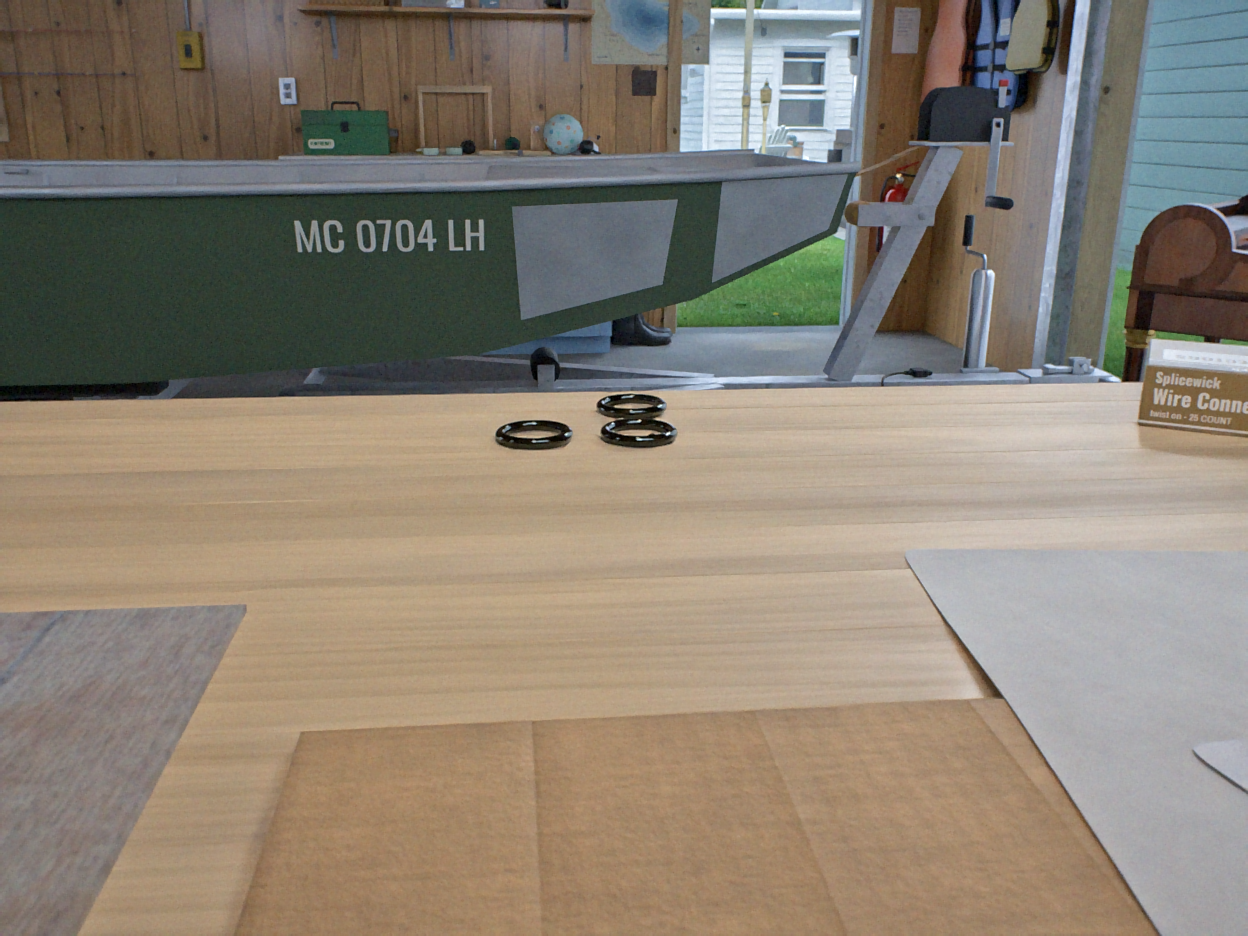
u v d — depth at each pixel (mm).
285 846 209
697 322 5767
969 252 2902
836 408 546
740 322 5779
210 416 524
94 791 229
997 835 214
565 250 2141
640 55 5150
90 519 389
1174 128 7293
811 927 189
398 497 414
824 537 377
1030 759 240
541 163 3092
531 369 2645
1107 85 3973
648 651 296
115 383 2192
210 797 231
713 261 2247
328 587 334
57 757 241
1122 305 6474
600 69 5153
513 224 2078
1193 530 386
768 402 557
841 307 5731
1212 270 2144
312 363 2225
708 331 5618
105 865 206
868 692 275
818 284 7085
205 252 2024
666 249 2194
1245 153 6600
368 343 2211
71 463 452
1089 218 4117
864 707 260
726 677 282
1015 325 4658
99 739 248
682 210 2133
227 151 5099
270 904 194
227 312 2116
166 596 327
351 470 445
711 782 231
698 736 248
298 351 2200
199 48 4916
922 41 5259
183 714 258
